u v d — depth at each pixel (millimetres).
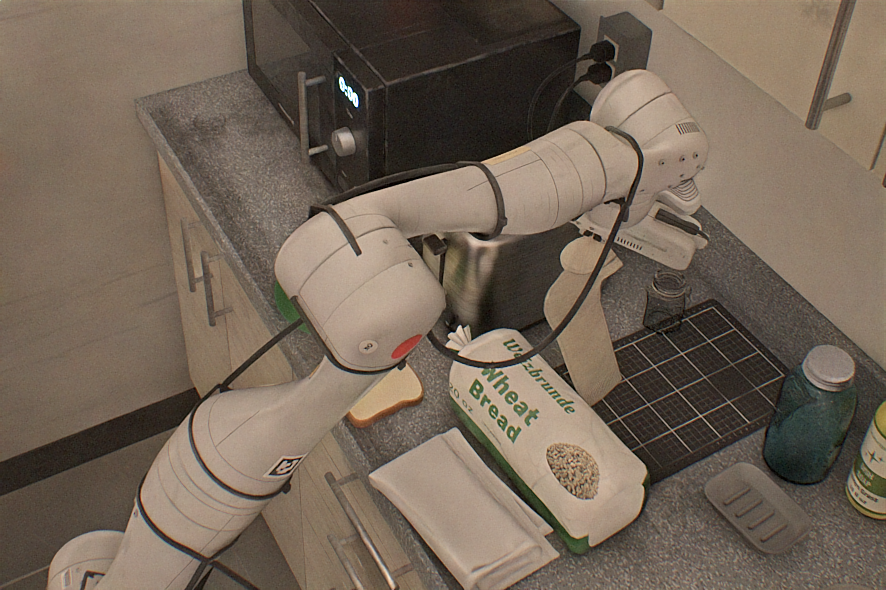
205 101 2107
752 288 1698
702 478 1510
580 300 921
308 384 815
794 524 1453
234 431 854
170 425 2664
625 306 1745
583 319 1395
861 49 1030
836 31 990
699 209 1769
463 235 1579
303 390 819
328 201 841
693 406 1598
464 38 1782
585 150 921
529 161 900
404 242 820
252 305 1892
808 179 1556
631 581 1393
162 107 2089
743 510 1464
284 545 2227
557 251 1627
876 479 1430
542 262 1621
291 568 2232
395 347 799
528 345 1522
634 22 1774
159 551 909
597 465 1370
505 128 1865
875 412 1426
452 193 872
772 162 1609
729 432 1566
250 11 2032
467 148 1847
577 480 1363
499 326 1653
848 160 1481
